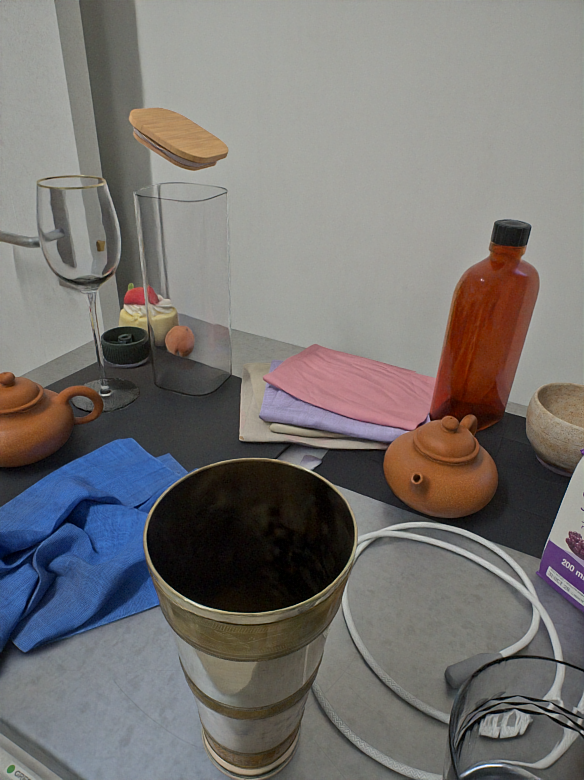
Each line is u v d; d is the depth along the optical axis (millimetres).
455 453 437
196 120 858
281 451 525
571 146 646
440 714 314
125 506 425
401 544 432
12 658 338
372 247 816
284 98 779
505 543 437
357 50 707
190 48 811
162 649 347
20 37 761
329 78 739
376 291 844
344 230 825
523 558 425
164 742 300
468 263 761
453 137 700
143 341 649
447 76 674
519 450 547
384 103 720
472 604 386
